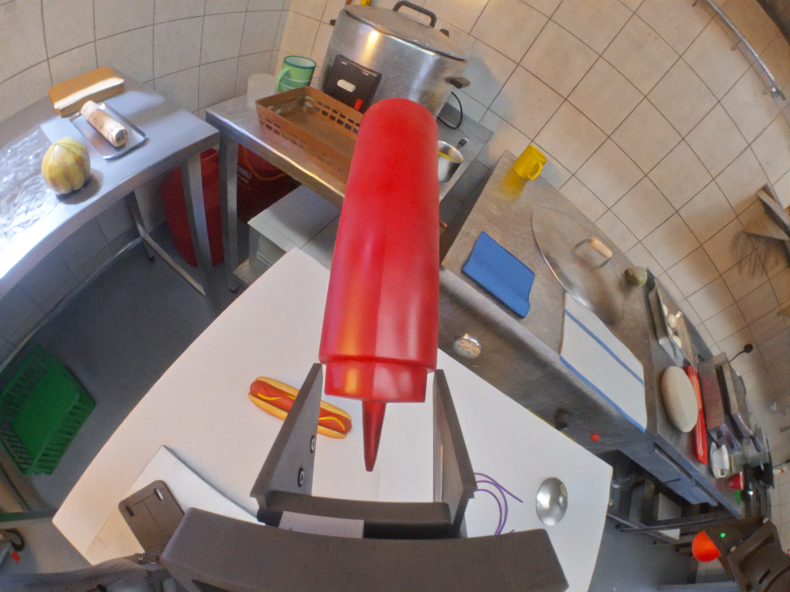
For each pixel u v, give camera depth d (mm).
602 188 929
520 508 431
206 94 924
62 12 234
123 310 998
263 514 69
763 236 620
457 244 564
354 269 127
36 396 638
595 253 792
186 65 740
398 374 116
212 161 1016
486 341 593
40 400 642
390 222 132
